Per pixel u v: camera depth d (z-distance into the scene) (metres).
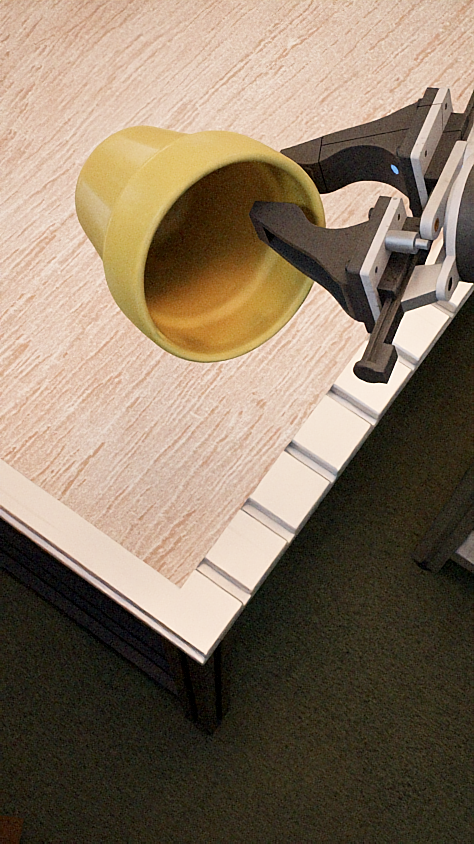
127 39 0.912
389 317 0.479
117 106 0.890
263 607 1.504
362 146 0.527
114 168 0.526
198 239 0.586
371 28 0.919
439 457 1.579
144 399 0.805
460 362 1.629
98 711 1.455
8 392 0.806
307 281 0.546
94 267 0.841
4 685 1.464
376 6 0.926
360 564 1.525
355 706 1.461
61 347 0.818
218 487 0.783
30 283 0.836
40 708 1.455
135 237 0.484
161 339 0.511
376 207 0.489
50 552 0.779
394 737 1.448
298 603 1.506
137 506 0.778
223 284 0.569
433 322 0.829
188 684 1.101
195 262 0.581
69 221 0.854
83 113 0.887
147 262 0.582
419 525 1.545
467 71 0.905
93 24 0.916
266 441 0.795
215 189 0.575
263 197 0.550
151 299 0.551
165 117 0.887
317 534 1.539
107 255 0.504
